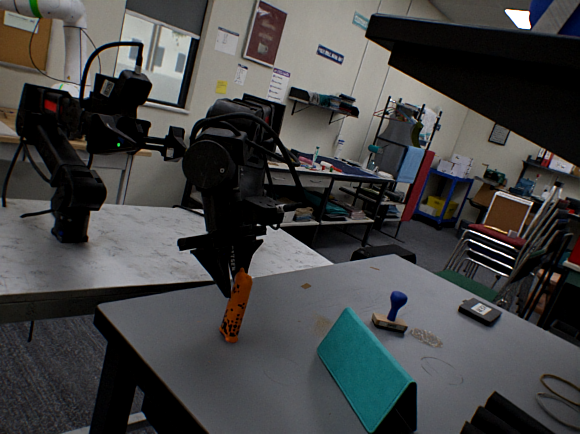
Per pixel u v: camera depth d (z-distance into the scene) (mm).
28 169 2637
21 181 2634
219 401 517
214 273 638
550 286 4095
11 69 2384
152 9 2852
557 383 813
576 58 267
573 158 283
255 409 522
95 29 2610
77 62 2177
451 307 1033
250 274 967
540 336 1019
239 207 624
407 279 1136
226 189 625
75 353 1844
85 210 874
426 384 682
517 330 1013
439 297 1075
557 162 5974
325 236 4554
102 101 744
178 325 642
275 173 3136
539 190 6316
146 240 982
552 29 407
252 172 948
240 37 3366
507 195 5424
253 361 611
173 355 574
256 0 3344
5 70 2367
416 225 6441
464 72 328
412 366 722
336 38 4143
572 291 3229
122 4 2666
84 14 2152
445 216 6813
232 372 575
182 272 883
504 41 293
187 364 564
